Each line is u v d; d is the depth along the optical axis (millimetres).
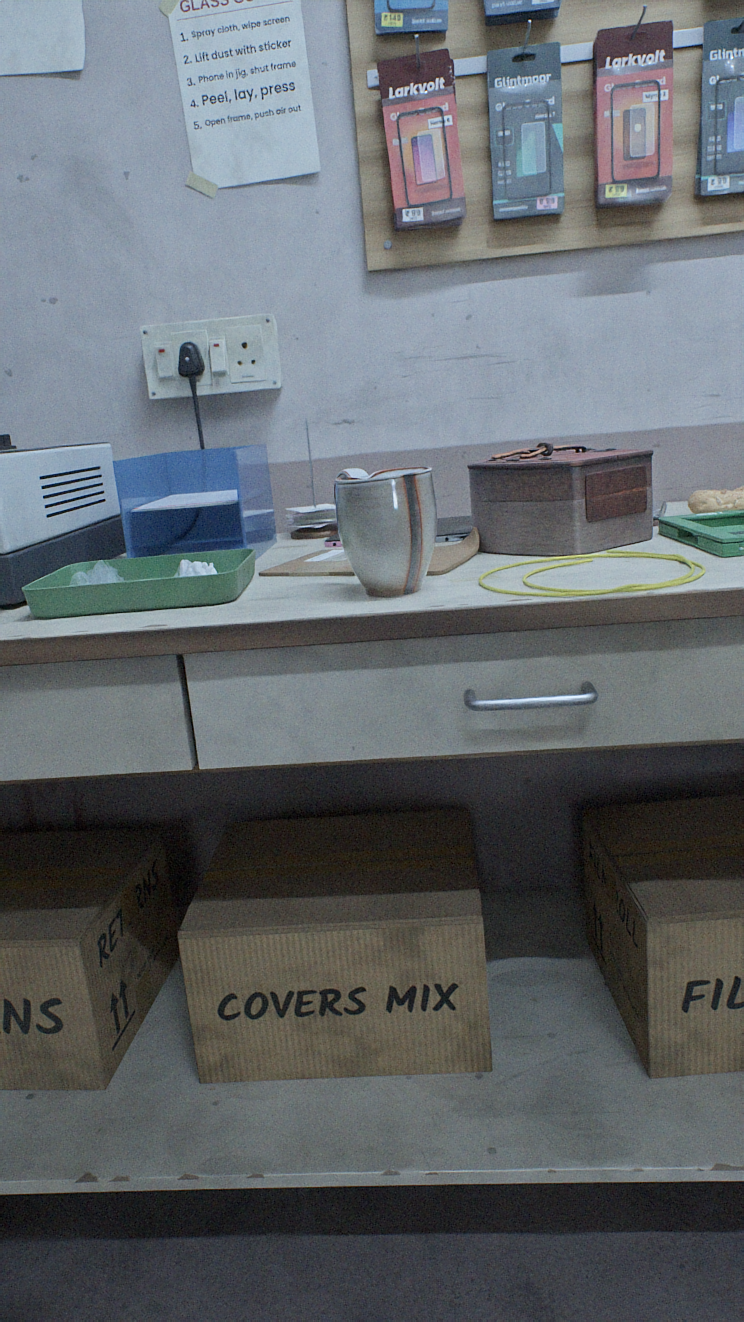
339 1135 989
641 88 1140
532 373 1281
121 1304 1069
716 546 865
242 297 1281
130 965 1176
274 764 826
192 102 1223
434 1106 1018
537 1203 1150
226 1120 1025
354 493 781
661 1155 928
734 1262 1054
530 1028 1129
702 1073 1028
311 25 1193
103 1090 1090
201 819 1488
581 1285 1042
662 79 1136
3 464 898
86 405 1333
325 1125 1005
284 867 1159
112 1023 1115
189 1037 1169
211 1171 958
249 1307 1051
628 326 1258
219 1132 1009
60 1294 1089
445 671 793
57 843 1288
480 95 1187
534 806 1444
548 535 939
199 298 1285
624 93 1143
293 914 1048
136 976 1192
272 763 825
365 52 1184
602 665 783
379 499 774
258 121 1222
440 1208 1155
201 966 1044
